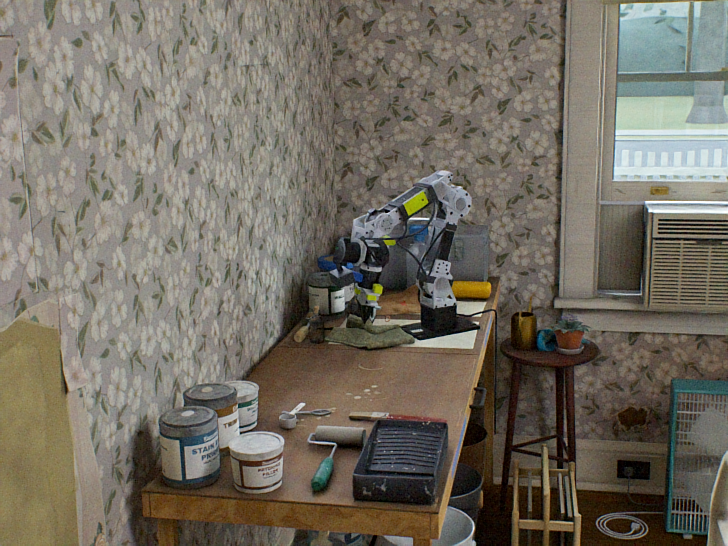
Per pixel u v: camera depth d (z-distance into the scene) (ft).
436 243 8.830
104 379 5.622
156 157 6.271
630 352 11.163
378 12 10.829
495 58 10.695
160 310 6.396
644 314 10.973
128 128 5.853
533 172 10.903
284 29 9.096
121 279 5.810
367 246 8.349
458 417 6.918
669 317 10.926
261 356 8.634
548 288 11.178
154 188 6.252
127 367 5.922
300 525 5.722
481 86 10.795
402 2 10.752
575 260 10.978
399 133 11.100
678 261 10.334
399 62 10.912
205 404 6.205
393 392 7.448
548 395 11.477
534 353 10.400
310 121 10.131
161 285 6.402
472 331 8.987
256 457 5.729
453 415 6.958
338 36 10.979
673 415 10.102
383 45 10.903
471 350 8.430
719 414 9.991
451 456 6.264
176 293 6.659
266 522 5.763
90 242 5.409
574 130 10.647
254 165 8.299
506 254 11.182
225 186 7.588
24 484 4.791
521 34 10.581
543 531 9.089
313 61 10.192
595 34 10.371
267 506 5.736
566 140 10.659
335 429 6.443
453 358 8.225
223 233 7.569
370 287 8.558
